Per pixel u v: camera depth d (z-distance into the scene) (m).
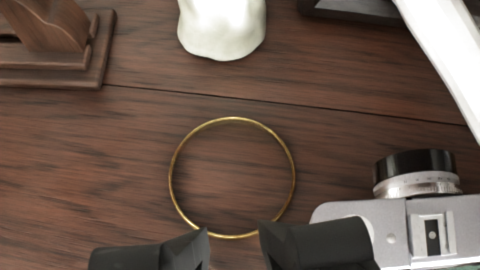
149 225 0.296
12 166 0.312
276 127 0.313
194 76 0.327
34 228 0.298
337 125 0.312
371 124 0.311
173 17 0.343
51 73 0.323
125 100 0.324
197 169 0.306
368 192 0.297
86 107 0.324
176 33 0.339
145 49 0.336
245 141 0.311
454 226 0.217
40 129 0.320
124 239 0.294
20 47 0.322
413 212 0.224
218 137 0.313
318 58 0.328
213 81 0.325
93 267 0.137
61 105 0.325
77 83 0.320
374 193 0.269
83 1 0.352
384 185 0.256
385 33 0.332
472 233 0.219
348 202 0.226
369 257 0.135
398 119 0.311
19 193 0.306
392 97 0.316
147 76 0.329
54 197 0.304
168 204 0.300
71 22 0.301
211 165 0.307
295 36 0.334
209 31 0.313
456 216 0.222
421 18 0.253
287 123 0.314
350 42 0.331
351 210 0.224
